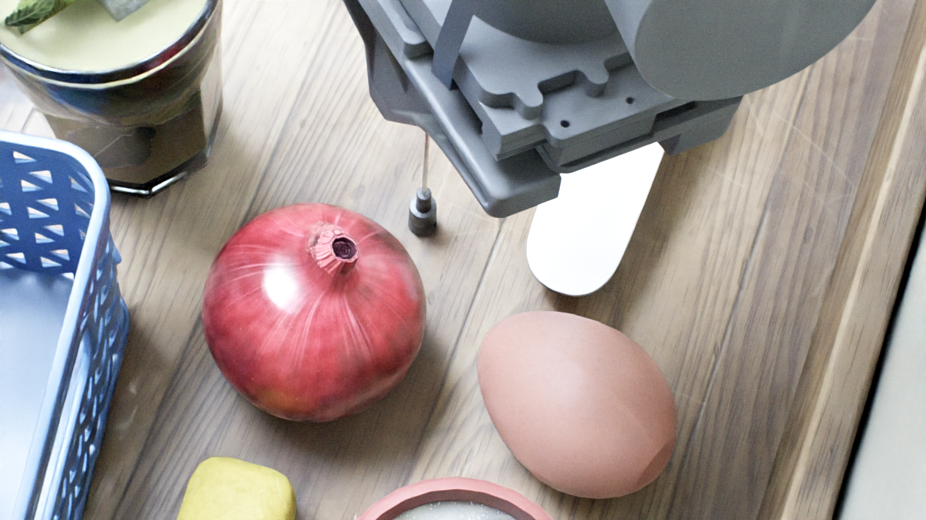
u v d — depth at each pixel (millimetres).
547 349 631
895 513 512
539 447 628
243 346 622
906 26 745
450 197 708
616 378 623
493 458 672
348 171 710
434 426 675
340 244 610
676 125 486
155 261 693
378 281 627
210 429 671
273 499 629
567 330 636
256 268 624
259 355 620
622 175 683
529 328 641
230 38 729
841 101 732
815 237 710
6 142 584
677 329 693
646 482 636
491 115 463
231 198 704
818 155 723
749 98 730
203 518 624
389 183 709
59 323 676
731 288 700
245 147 712
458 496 463
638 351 638
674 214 710
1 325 675
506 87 462
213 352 637
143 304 687
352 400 631
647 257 703
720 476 673
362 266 625
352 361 621
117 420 670
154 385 676
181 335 683
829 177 719
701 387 686
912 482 503
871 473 574
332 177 709
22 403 664
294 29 732
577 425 620
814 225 712
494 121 462
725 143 723
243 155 711
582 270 678
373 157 713
